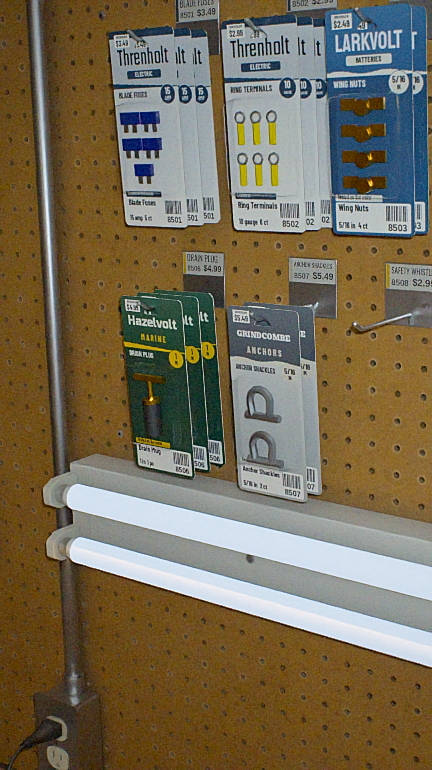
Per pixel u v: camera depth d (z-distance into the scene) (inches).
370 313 38.84
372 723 42.29
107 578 49.66
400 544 38.03
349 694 42.69
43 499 51.23
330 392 40.50
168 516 42.45
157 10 41.85
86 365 47.83
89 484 46.80
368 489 40.33
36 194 47.64
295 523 40.59
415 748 41.31
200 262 42.89
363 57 33.61
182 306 40.95
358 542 39.07
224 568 42.91
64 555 46.65
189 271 43.31
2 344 50.85
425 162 34.34
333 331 39.91
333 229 35.87
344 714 43.02
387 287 38.17
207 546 43.22
